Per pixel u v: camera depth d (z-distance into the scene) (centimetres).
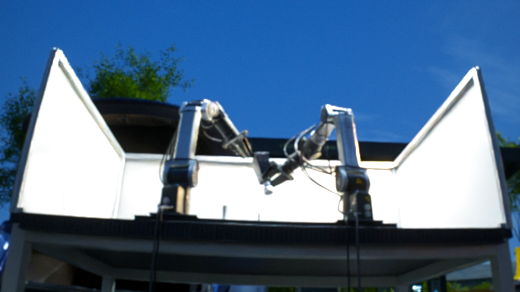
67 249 132.8
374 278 186.7
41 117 119.3
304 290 740.3
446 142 156.6
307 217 202.6
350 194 116.4
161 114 244.3
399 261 145.4
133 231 103.2
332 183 210.0
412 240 105.2
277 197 205.9
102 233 102.2
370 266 156.5
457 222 144.5
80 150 156.2
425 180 175.6
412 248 108.4
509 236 109.6
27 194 115.7
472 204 134.5
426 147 175.9
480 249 108.8
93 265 157.4
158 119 256.5
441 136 161.3
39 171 123.1
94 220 103.5
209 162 211.5
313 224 110.4
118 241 105.7
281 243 105.0
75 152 151.4
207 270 175.2
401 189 204.6
